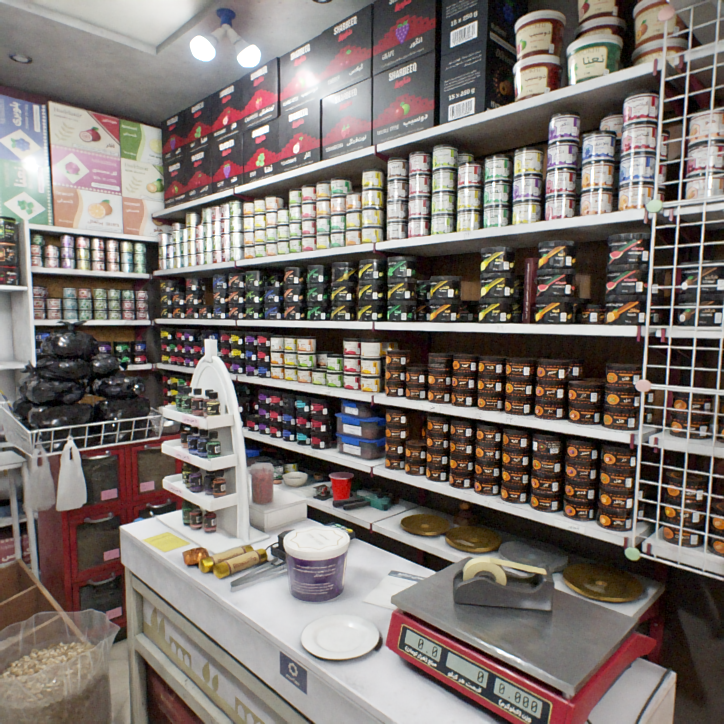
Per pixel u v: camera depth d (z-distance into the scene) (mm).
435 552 1751
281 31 2162
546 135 1639
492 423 1647
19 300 2662
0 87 2691
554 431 1534
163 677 1307
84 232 2826
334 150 1993
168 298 3052
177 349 2973
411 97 1722
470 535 1822
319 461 2617
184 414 1330
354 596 1074
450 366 1721
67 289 2804
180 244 2873
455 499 2055
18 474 2875
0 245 2463
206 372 1391
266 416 2436
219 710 1159
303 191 2124
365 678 830
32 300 2555
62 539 2101
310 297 2142
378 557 1250
